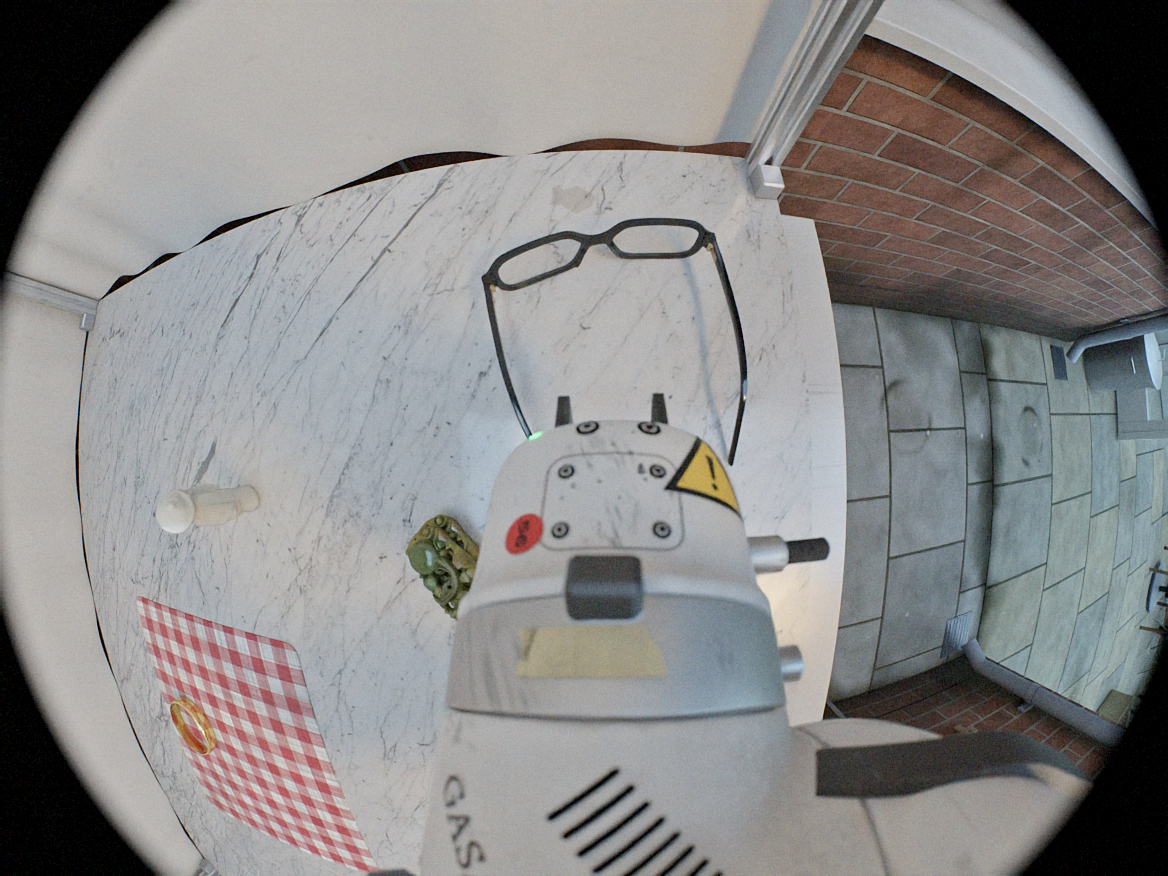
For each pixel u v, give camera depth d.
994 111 0.251
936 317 1.105
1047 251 0.513
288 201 0.232
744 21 0.124
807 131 0.423
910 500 1.091
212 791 0.226
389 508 0.232
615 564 0.058
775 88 0.176
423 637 0.229
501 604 0.065
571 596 0.054
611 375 0.232
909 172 0.451
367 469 0.232
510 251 0.196
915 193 0.502
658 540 0.080
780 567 0.096
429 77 0.163
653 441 0.099
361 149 0.210
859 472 1.097
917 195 0.505
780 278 0.232
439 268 0.235
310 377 0.235
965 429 1.096
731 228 0.233
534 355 0.232
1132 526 1.046
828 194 0.571
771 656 0.062
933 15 0.174
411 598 0.230
